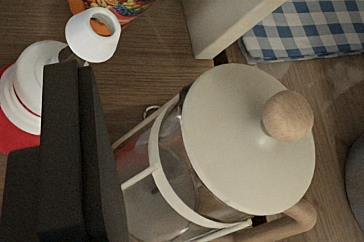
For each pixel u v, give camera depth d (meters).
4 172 0.534
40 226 0.072
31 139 0.493
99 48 0.408
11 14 0.587
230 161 0.414
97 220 0.075
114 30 0.423
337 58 0.780
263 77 0.457
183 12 0.687
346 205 0.706
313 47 0.753
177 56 0.663
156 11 0.670
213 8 0.641
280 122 0.396
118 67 0.624
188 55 0.671
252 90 0.442
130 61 0.633
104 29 0.617
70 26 0.412
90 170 0.081
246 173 0.417
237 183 0.413
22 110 0.474
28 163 0.095
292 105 0.398
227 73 0.442
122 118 0.607
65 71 0.099
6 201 0.089
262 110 0.409
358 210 0.695
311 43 0.755
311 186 0.691
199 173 0.408
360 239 0.699
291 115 0.396
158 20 0.667
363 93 0.782
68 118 0.089
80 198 0.075
